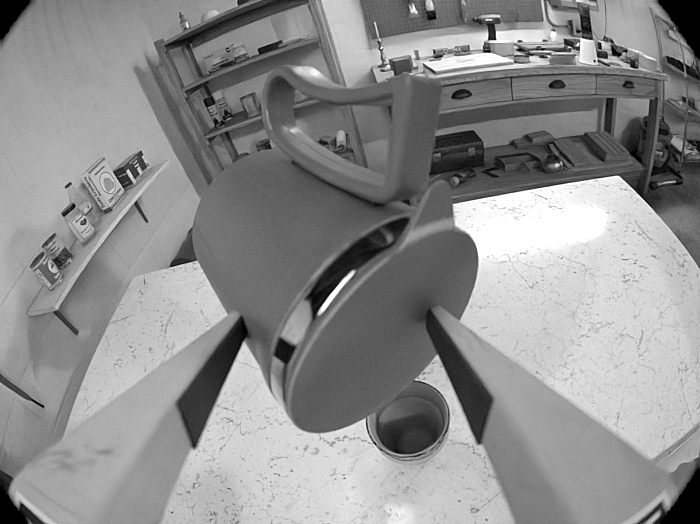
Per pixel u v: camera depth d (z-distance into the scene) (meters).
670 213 1.438
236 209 0.116
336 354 0.083
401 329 0.100
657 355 0.313
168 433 0.051
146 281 0.788
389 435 0.328
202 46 1.673
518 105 1.889
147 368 0.559
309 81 0.100
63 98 0.977
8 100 0.656
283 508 0.332
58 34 0.840
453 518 0.280
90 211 1.046
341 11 1.563
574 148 1.771
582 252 0.485
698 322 0.302
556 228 0.543
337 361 0.086
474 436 0.062
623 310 0.384
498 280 0.501
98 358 0.617
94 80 1.158
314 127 2.079
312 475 0.359
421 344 0.119
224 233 0.115
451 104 1.405
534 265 0.499
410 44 1.686
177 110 1.883
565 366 0.364
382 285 0.081
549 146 1.870
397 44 1.691
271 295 0.090
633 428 0.266
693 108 1.360
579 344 0.378
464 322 0.465
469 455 0.328
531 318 0.433
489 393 0.059
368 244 0.082
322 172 0.105
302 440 0.397
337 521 0.309
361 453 0.367
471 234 0.594
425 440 0.352
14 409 0.617
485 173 1.887
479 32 1.590
